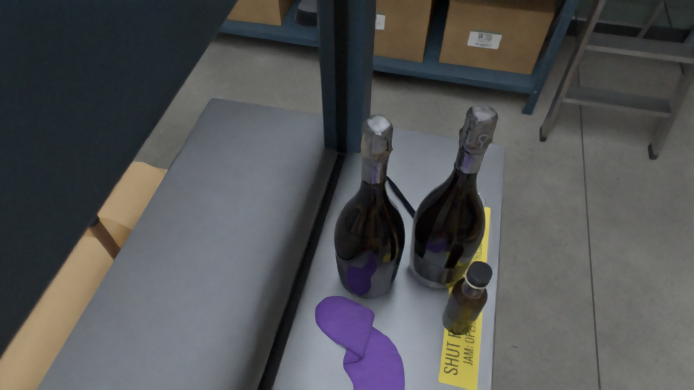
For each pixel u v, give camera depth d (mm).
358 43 697
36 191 147
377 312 704
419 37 1977
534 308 1559
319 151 890
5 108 131
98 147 171
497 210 811
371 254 602
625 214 1775
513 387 1415
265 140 907
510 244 1700
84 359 666
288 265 750
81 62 155
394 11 1915
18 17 130
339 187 841
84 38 155
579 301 1573
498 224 794
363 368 654
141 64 186
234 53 2337
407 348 673
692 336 1505
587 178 1875
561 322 1531
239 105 963
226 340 680
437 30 2209
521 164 1918
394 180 850
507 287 1603
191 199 826
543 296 1584
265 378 661
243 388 642
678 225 1747
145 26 184
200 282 734
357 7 652
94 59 161
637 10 2254
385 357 663
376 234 586
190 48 220
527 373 1438
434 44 2148
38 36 137
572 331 1514
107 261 970
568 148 1968
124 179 1071
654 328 1520
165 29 198
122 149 185
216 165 871
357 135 846
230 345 676
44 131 146
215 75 2241
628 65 2274
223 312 705
